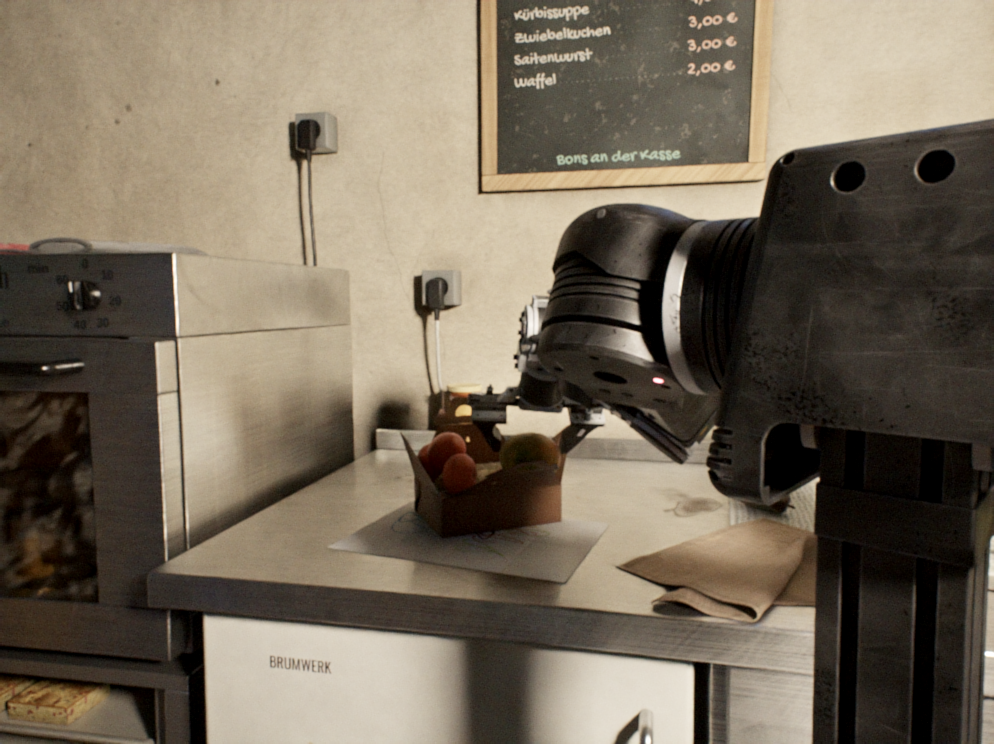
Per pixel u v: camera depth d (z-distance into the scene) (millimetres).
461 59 1334
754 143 1215
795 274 311
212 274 938
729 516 967
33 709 1054
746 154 1225
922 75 1176
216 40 1441
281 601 748
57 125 1537
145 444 853
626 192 1293
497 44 1298
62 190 1551
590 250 401
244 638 808
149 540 865
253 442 1040
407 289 1405
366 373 1440
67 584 930
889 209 286
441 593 716
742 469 334
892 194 285
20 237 1585
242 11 1423
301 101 1413
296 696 801
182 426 886
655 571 767
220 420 961
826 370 306
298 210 1437
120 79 1495
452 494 863
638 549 840
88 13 1496
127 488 865
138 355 843
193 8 1445
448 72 1342
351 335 1366
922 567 324
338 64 1389
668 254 382
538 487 922
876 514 324
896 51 1181
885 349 290
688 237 373
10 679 1120
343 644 782
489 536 884
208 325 931
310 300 1202
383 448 1407
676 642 661
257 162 1445
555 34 1274
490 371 1384
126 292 884
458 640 751
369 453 1370
